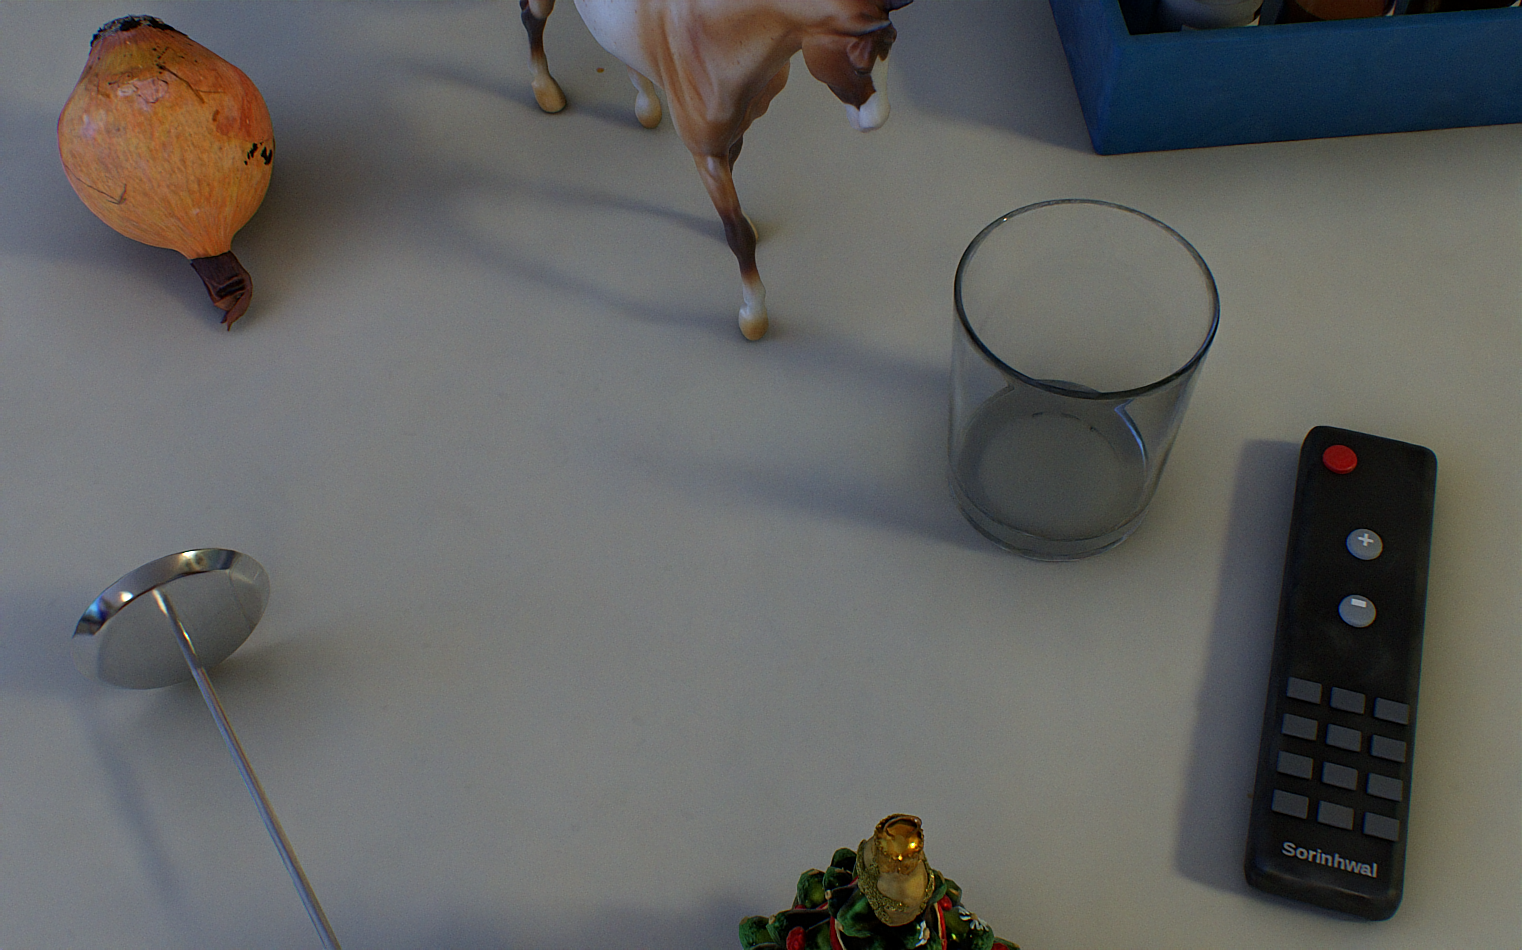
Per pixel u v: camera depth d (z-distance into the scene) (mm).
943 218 698
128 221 651
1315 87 700
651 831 547
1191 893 535
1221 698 574
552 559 606
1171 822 548
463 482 625
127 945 527
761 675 579
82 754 563
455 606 595
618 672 580
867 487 623
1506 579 600
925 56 753
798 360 656
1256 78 694
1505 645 585
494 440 635
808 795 554
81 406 645
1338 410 642
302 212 701
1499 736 565
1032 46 757
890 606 594
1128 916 531
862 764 560
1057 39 759
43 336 664
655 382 651
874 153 719
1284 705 554
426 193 707
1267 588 598
